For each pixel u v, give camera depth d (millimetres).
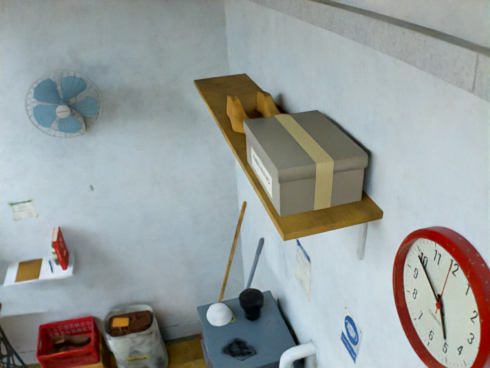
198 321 3100
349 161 907
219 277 2951
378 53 830
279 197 911
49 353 2670
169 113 2284
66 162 2248
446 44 566
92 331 2662
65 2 1855
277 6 1218
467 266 620
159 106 2249
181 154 2422
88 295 2725
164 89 2212
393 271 849
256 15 1590
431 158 728
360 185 953
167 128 2323
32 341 2793
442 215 723
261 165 1017
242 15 1788
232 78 1861
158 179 2458
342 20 856
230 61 2185
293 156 919
